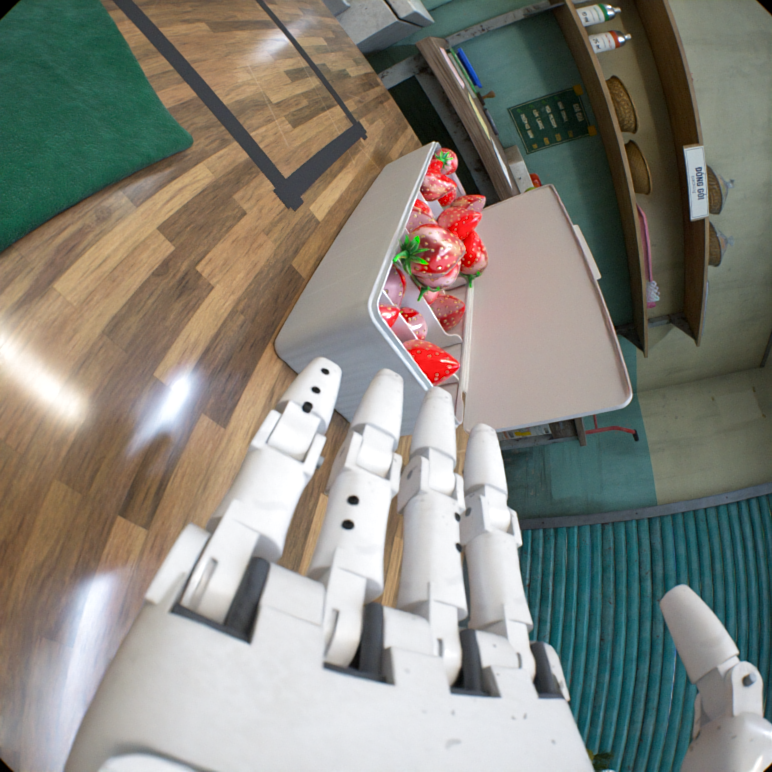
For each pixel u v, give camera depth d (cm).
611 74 78.4
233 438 16.3
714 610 113.1
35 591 7.0
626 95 71.1
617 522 176.7
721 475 152.8
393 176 30.9
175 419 13.8
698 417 180.4
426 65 52.2
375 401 9.9
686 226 113.0
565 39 73.1
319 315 18.0
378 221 23.2
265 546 5.4
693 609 5.7
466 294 30.3
